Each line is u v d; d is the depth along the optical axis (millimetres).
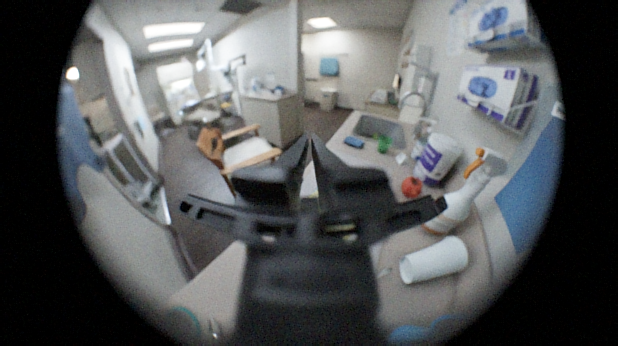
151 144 1234
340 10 1670
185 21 1114
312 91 4030
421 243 175
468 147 234
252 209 50
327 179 63
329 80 3559
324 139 2249
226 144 1968
